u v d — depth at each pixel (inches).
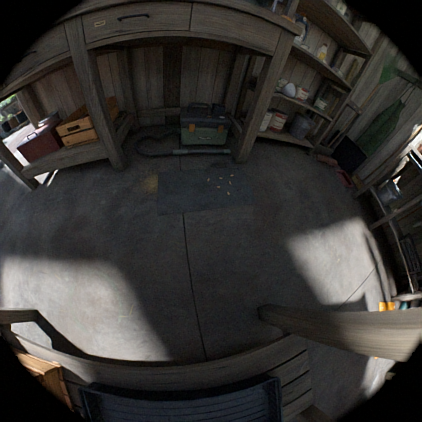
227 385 7.03
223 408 5.29
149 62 23.13
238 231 26.49
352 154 45.07
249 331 17.12
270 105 42.01
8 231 12.96
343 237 30.11
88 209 23.20
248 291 20.86
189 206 27.49
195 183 30.73
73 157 21.30
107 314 14.68
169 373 7.40
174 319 16.89
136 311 16.30
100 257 19.26
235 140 43.45
